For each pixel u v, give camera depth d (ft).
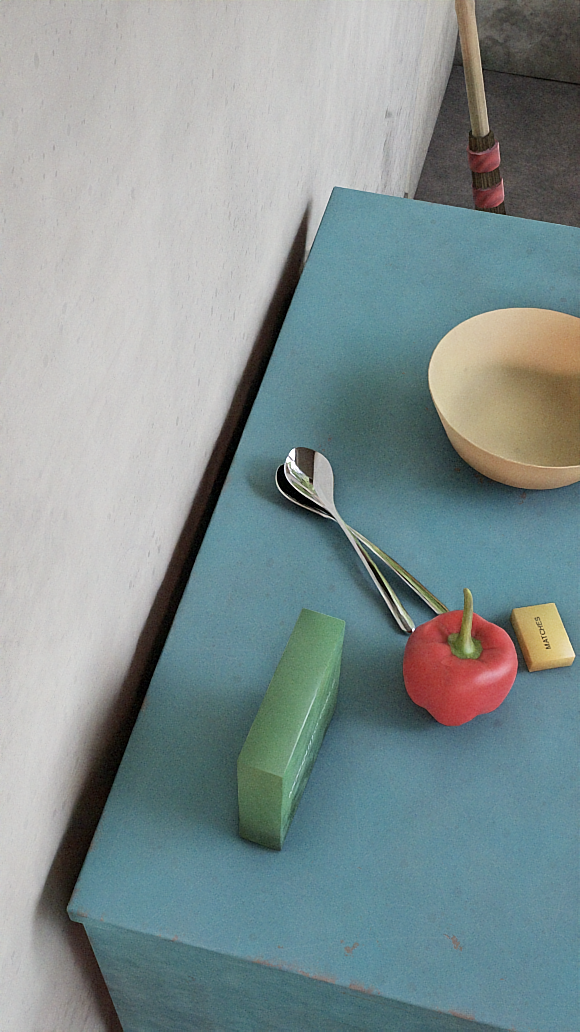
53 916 2.828
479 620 2.860
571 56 9.559
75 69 1.868
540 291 3.899
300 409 3.549
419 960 2.543
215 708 2.915
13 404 1.906
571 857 2.692
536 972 2.531
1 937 2.449
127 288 2.371
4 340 1.816
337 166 4.769
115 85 2.061
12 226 1.756
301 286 3.894
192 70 2.499
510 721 2.906
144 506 2.866
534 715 2.917
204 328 3.093
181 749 2.844
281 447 3.453
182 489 3.233
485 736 2.879
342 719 2.902
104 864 2.663
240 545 3.228
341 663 3.001
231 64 2.803
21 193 1.763
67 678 2.528
